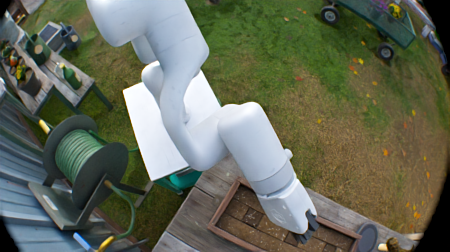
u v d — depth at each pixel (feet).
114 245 3.129
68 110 5.415
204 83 2.995
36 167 3.373
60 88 4.166
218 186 1.925
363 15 5.745
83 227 2.534
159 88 1.893
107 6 0.806
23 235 1.312
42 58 4.338
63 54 6.324
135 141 5.121
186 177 4.119
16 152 2.787
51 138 2.390
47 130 2.466
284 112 5.516
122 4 0.822
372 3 5.074
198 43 1.020
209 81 5.856
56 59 4.561
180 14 0.952
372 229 1.603
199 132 1.141
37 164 3.484
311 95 5.773
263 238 1.494
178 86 1.007
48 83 3.150
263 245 1.469
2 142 2.571
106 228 3.653
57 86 4.191
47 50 4.473
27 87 2.712
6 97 2.172
